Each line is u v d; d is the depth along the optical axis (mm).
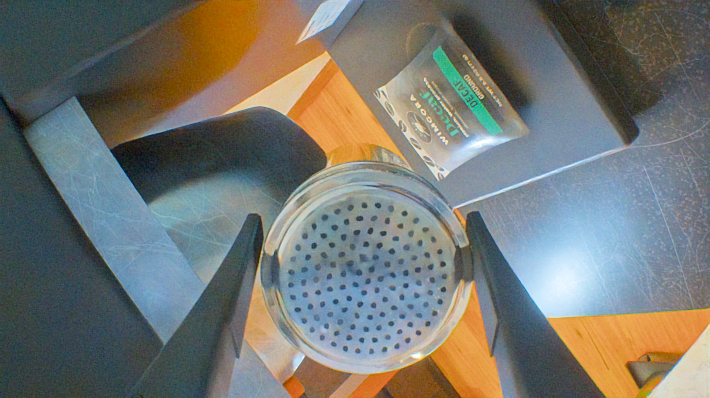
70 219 223
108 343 217
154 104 361
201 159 307
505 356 138
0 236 208
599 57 373
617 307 510
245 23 338
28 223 214
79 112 255
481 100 430
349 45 551
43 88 228
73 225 223
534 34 370
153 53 282
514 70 405
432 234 172
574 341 2190
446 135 476
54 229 218
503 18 383
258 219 190
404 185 173
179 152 309
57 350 208
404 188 173
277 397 264
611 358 2050
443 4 420
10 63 223
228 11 300
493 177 500
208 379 128
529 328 140
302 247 173
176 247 261
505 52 401
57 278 215
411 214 171
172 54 302
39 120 247
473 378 3215
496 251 170
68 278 216
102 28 243
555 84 382
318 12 423
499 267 163
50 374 205
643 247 442
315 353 182
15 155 217
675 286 434
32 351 204
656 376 1712
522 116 427
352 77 582
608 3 341
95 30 241
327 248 173
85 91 262
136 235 255
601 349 2071
